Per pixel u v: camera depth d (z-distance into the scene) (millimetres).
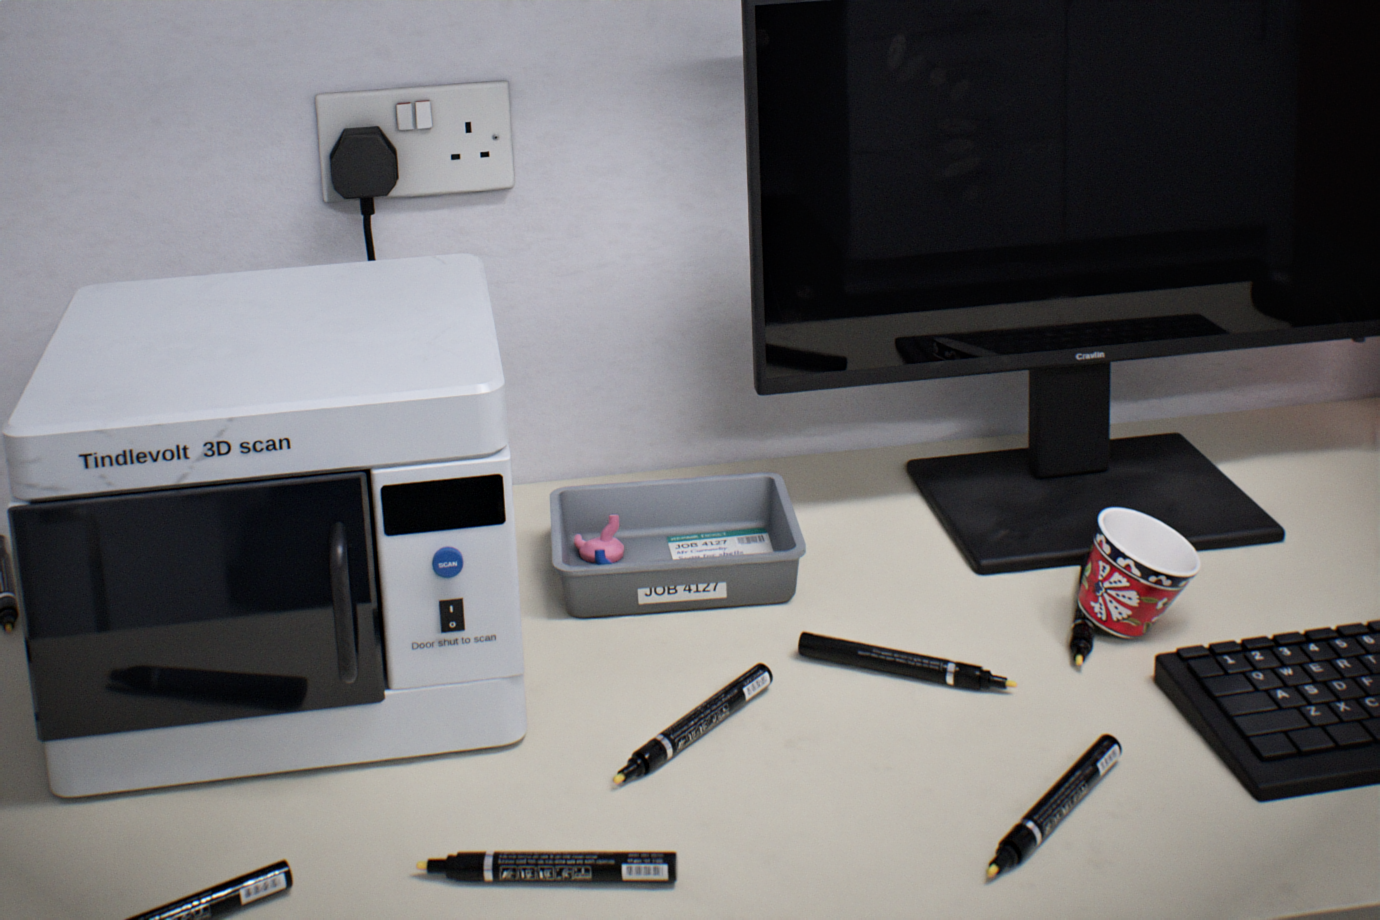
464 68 1363
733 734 1080
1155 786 1011
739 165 1411
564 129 1385
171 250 1361
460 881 956
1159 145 1295
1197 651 1104
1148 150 1294
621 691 1131
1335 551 1269
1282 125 1305
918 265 1288
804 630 1195
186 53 1331
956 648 1164
